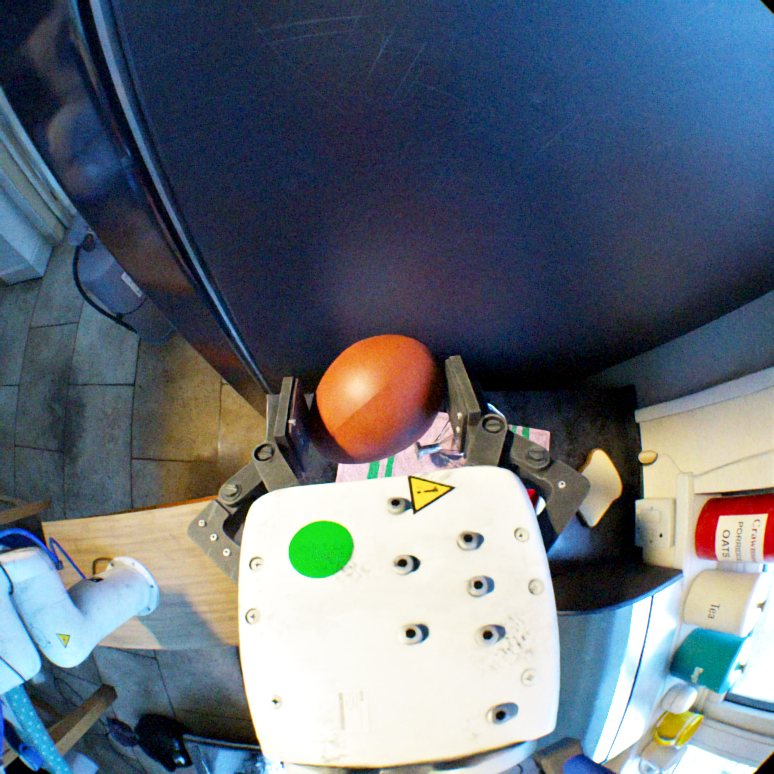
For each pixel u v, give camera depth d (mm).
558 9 62
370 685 68
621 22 57
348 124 134
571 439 547
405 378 162
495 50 90
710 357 381
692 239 190
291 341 414
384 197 188
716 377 370
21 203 947
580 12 60
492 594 85
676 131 103
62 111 78
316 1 69
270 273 263
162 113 106
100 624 316
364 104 123
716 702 211
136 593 455
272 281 276
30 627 207
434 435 509
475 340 437
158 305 291
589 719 276
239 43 83
